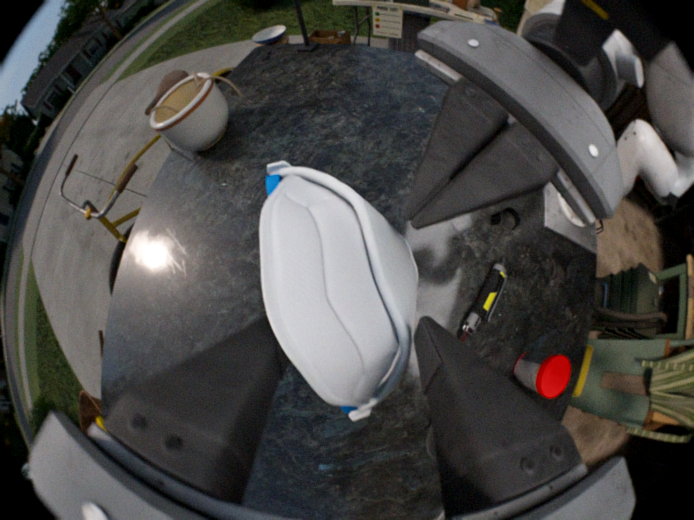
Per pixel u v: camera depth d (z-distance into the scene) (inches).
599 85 1.99
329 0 93.17
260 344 2.60
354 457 13.53
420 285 16.21
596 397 24.36
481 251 16.30
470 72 3.49
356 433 14.06
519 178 3.43
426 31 3.43
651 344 14.56
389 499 12.09
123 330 17.61
